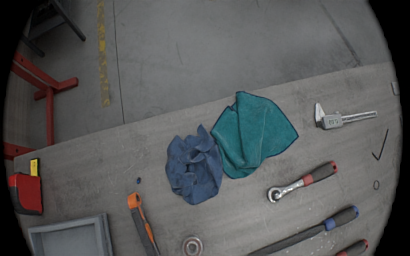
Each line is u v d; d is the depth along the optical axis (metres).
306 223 0.412
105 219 0.390
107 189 0.421
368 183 0.429
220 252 0.400
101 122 1.350
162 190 0.423
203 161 0.425
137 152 0.438
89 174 0.426
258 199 0.422
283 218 0.414
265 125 0.451
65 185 0.420
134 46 1.466
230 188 0.425
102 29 1.497
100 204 0.415
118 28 1.498
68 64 1.437
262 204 0.420
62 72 1.423
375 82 0.482
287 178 0.431
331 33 1.524
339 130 0.454
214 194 0.417
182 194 0.414
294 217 0.415
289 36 1.503
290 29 1.517
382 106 0.469
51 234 0.385
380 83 0.483
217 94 1.400
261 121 0.425
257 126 0.423
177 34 1.489
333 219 0.396
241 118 0.437
